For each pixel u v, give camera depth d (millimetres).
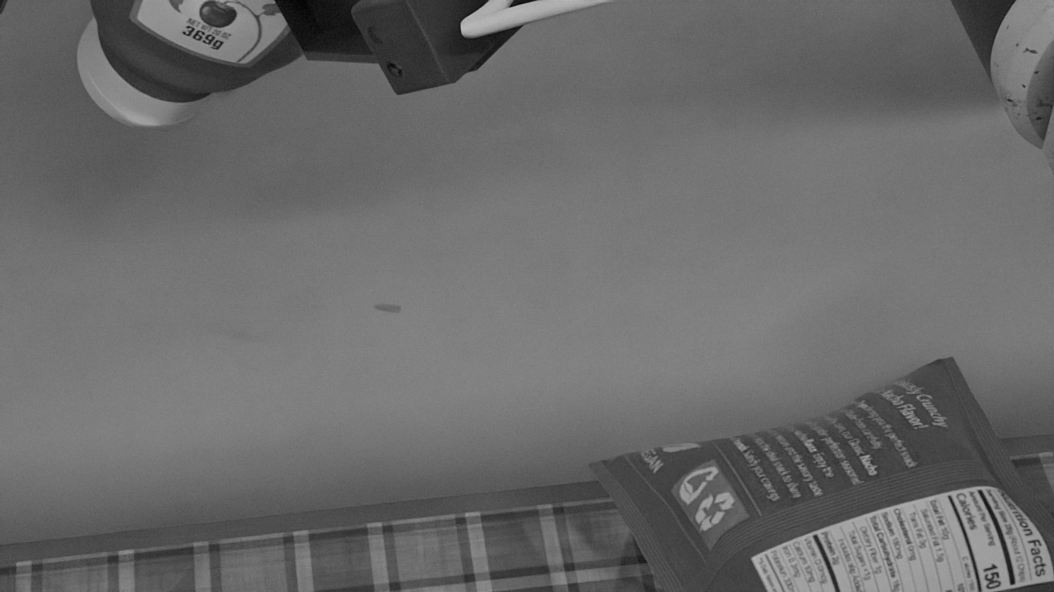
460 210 948
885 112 943
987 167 970
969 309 1026
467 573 1006
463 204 946
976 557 927
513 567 1008
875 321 1023
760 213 971
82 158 905
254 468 1035
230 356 987
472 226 955
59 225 927
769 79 923
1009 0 488
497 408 1030
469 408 1027
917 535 926
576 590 999
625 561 1010
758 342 1023
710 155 946
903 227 987
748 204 967
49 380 983
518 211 953
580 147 934
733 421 1055
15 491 1025
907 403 972
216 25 711
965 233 994
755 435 967
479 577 1004
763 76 922
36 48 868
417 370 1007
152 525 1052
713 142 941
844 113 940
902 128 950
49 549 1020
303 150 917
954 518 930
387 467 1046
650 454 970
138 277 950
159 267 948
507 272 975
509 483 1064
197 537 1024
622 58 906
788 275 998
